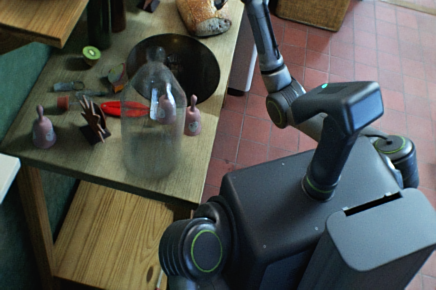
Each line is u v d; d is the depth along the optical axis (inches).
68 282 76.62
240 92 107.11
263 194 37.70
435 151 105.29
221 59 64.86
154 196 51.77
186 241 35.43
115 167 52.25
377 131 47.79
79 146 53.17
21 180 55.76
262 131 101.32
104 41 63.57
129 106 57.03
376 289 33.06
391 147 44.17
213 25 65.73
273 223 36.29
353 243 30.60
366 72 117.45
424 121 110.34
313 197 38.23
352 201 38.57
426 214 32.79
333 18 122.24
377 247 30.69
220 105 59.91
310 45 120.37
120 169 52.19
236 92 106.92
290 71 113.61
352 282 30.48
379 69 118.84
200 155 54.89
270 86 58.07
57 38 40.29
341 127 31.79
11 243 60.07
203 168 53.89
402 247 30.96
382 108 32.98
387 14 133.23
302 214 37.15
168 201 51.89
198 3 65.26
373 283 31.87
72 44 62.36
